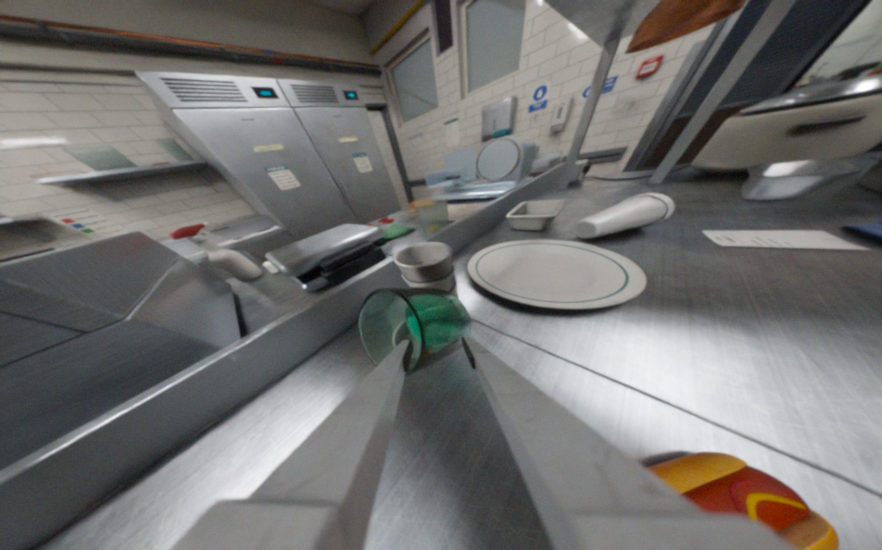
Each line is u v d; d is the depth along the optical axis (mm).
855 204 330
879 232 257
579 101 1460
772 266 255
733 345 186
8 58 974
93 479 173
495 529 124
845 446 124
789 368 163
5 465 183
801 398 146
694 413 152
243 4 1411
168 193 1523
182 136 1415
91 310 181
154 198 1486
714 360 179
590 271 313
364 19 1913
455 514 133
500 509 131
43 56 1025
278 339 243
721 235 331
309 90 1369
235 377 224
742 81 2401
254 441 200
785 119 439
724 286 244
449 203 1010
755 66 2293
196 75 1028
